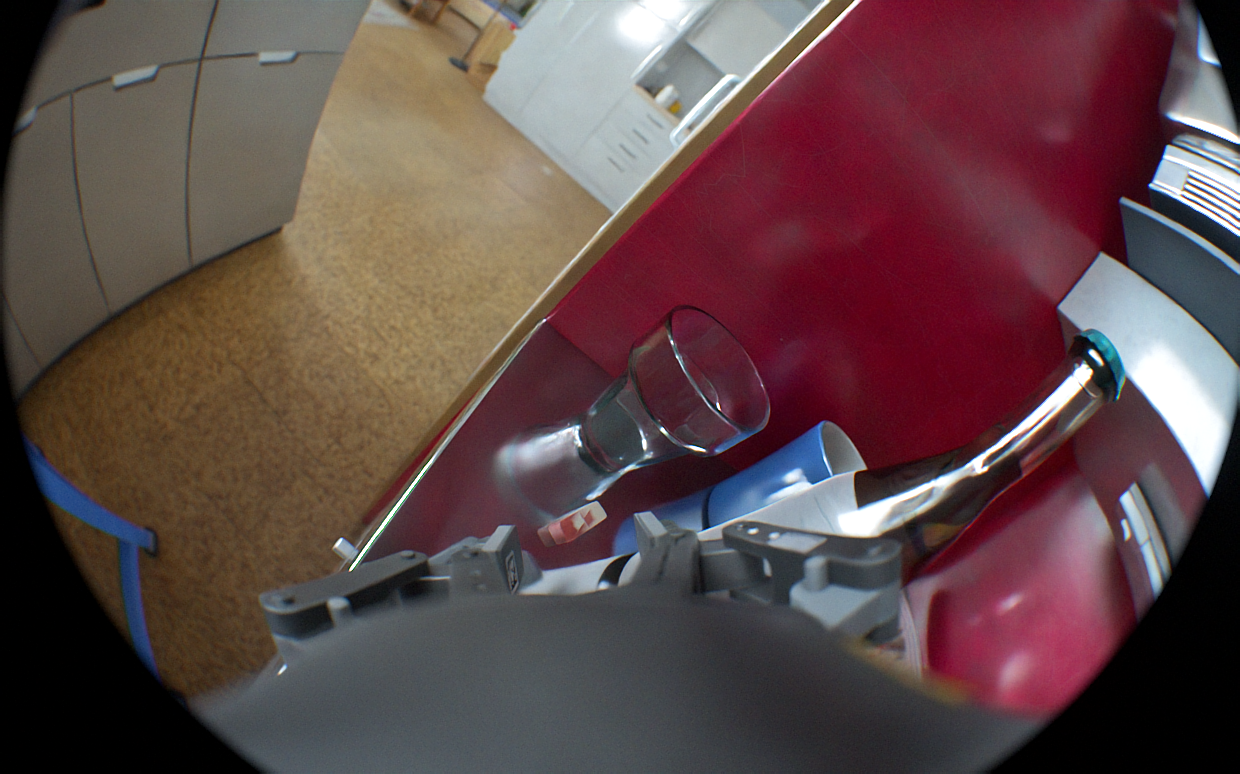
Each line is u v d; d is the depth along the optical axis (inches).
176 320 20.09
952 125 6.10
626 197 116.47
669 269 8.92
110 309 10.95
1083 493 6.17
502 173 90.22
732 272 8.61
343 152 54.82
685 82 119.86
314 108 27.70
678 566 2.52
